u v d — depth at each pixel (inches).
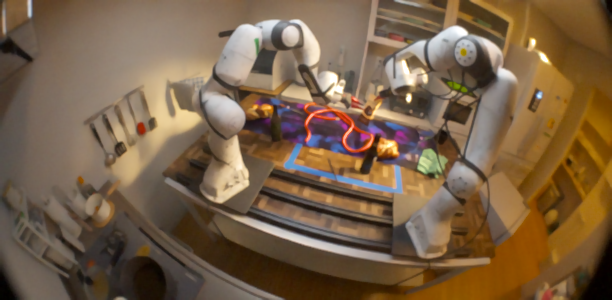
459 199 17.05
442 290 35.58
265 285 42.74
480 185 13.11
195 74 52.87
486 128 12.81
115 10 21.81
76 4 12.40
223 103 20.67
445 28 38.33
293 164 36.23
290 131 44.78
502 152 35.80
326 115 51.59
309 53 27.86
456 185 14.51
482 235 20.67
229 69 20.79
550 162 31.20
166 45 39.12
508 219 23.32
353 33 60.52
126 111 32.87
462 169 14.25
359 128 47.29
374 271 39.64
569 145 20.56
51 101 13.61
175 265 19.50
